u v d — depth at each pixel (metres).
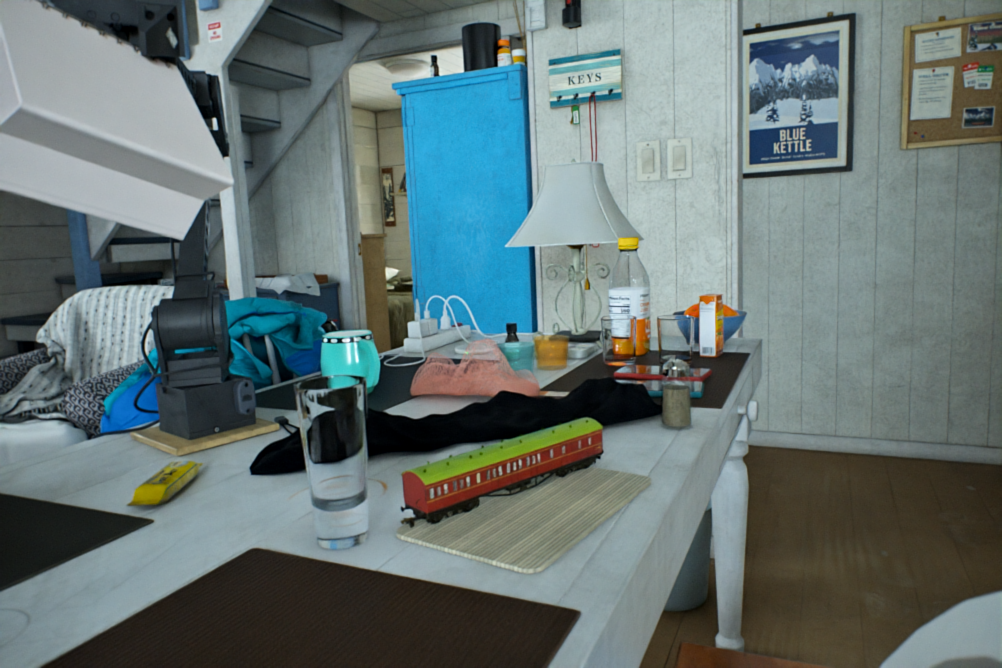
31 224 4.276
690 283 2.069
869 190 2.895
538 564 0.542
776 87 2.973
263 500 0.717
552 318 2.265
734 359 1.337
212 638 0.463
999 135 2.679
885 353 2.954
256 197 4.237
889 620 1.777
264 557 0.580
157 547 0.615
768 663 0.887
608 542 0.584
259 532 0.637
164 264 4.640
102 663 0.441
